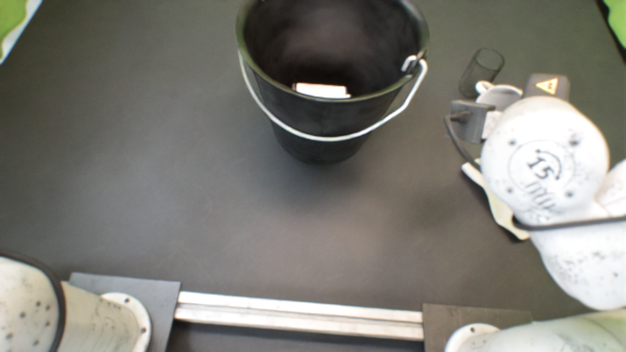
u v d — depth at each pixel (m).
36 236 0.660
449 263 0.671
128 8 0.954
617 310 0.327
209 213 0.696
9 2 0.867
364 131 0.580
